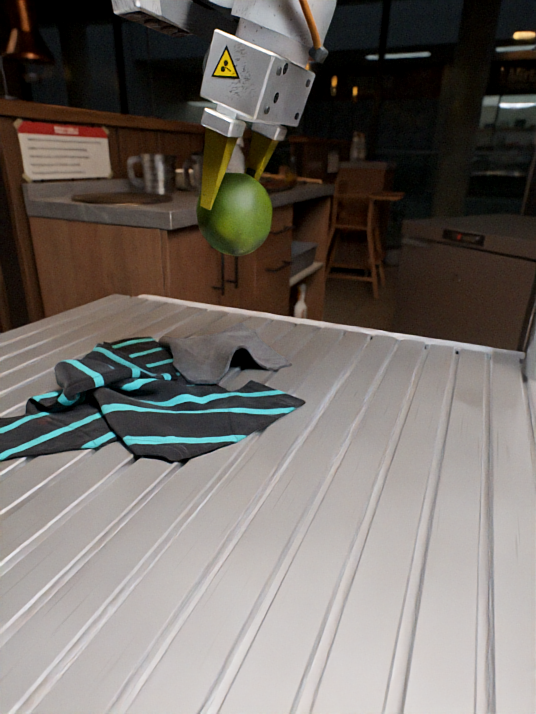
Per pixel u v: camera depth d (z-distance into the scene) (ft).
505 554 1.224
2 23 19.962
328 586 1.118
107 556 1.185
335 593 1.117
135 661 0.948
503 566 1.188
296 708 0.902
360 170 13.643
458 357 2.513
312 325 2.808
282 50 1.219
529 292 5.274
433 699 0.899
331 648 0.982
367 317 11.125
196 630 1.010
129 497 1.384
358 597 1.093
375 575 1.150
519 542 1.263
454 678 0.935
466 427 1.787
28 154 4.616
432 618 1.050
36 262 4.837
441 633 1.019
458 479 1.499
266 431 1.726
